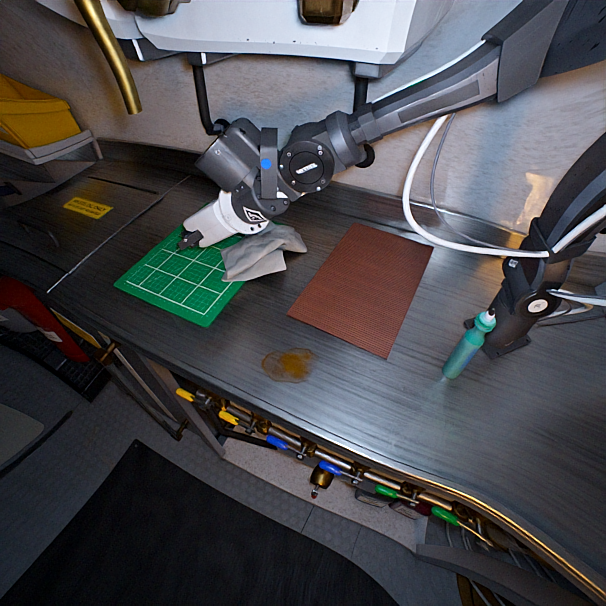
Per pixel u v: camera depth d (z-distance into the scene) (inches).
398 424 16.37
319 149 11.89
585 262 21.55
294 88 23.32
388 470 14.93
